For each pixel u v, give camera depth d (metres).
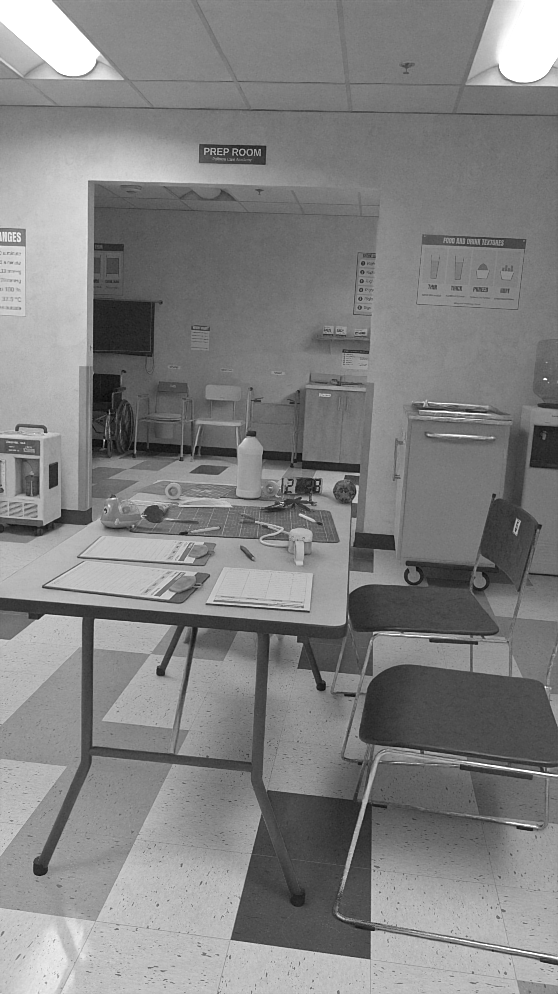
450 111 4.688
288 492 2.932
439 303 4.930
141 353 8.993
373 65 3.998
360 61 3.952
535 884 1.978
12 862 1.957
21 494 5.129
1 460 5.030
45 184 5.107
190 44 3.846
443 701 1.953
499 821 2.215
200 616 1.598
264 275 8.746
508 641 2.440
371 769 1.743
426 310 4.949
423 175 4.812
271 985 1.623
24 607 1.634
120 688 2.959
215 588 1.759
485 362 4.959
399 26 3.503
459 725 1.831
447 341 4.966
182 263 8.835
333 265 8.635
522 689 2.042
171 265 8.854
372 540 5.246
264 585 1.800
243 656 3.324
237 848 2.057
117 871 1.944
